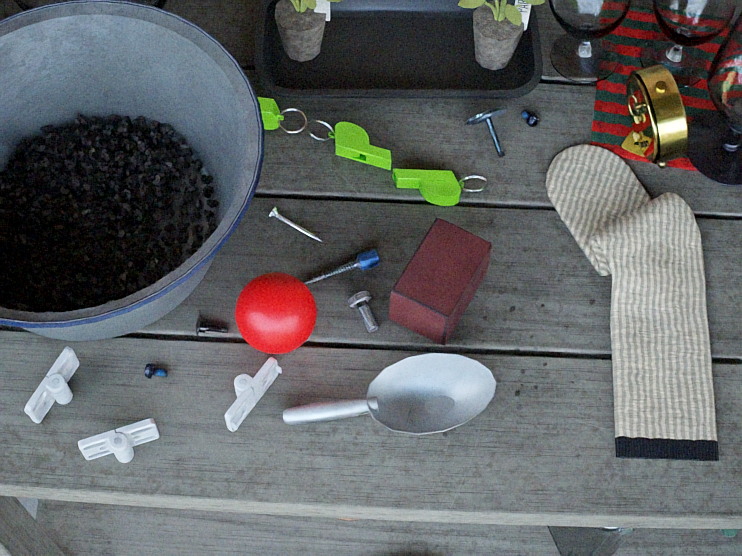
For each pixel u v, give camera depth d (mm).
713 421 883
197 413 889
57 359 876
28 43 940
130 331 907
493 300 939
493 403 896
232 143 920
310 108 1031
